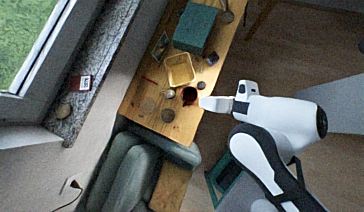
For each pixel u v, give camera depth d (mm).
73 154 565
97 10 555
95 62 525
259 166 237
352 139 1140
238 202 724
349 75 1227
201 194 1260
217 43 729
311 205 185
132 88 768
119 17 544
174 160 952
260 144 240
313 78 1273
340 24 1316
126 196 666
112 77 612
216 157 1294
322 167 1141
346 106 820
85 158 654
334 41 1298
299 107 262
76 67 537
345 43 1279
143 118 725
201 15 676
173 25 796
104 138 747
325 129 250
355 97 778
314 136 246
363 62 1226
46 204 530
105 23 551
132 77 780
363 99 742
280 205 212
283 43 1377
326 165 1139
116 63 601
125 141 742
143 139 867
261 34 1432
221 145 1306
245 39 1435
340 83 860
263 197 709
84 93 508
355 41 1268
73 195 678
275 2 976
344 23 1312
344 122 829
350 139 1142
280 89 1305
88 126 586
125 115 746
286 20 1413
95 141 678
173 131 685
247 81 372
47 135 470
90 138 631
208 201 1240
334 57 1274
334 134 1167
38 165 433
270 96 1309
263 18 1129
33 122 488
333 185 1107
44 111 510
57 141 466
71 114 502
